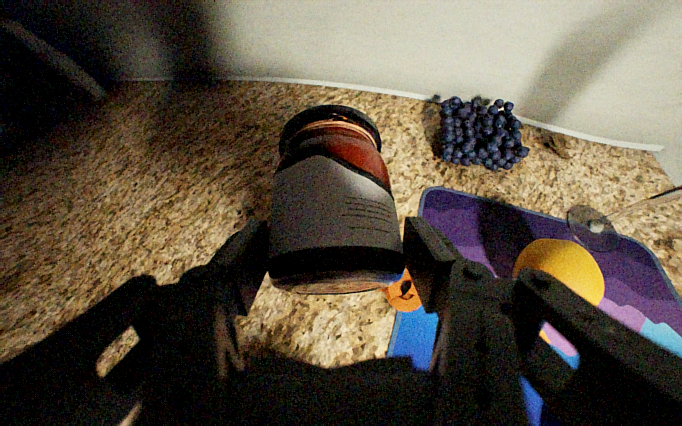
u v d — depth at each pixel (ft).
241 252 0.246
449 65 0.905
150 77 1.528
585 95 0.775
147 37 1.205
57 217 0.938
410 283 0.662
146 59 1.372
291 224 0.284
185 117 1.196
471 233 0.734
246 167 0.955
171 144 1.093
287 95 1.181
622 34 0.620
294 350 0.615
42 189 1.051
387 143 0.954
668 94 0.704
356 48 0.980
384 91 1.123
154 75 1.497
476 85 0.933
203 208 0.874
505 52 0.772
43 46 1.234
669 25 0.595
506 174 0.837
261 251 0.311
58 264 0.805
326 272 0.252
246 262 0.258
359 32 0.911
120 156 1.108
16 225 0.934
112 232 0.861
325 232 0.265
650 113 0.755
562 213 0.737
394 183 0.855
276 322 0.655
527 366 0.169
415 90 1.068
